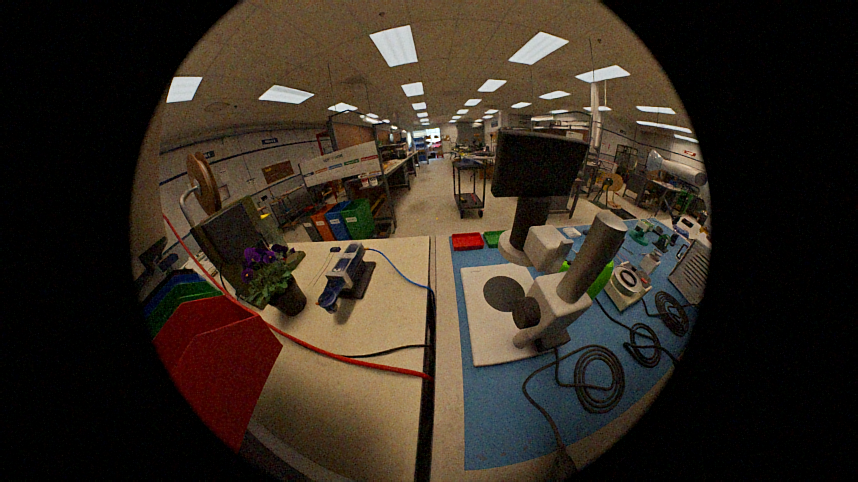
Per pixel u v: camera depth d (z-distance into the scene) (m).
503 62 1.821
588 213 2.052
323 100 2.760
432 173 5.891
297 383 0.178
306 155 4.304
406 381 0.207
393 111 5.907
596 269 0.083
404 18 0.832
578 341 0.180
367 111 5.009
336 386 0.190
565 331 0.181
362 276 0.445
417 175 5.892
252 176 2.422
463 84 3.259
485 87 3.385
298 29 0.538
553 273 0.154
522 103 4.637
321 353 0.238
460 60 1.946
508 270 0.377
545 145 0.134
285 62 0.938
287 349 0.243
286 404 0.130
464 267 0.444
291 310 0.319
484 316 0.283
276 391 0.146
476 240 0.540
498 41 1.199
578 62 0.989
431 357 0.753
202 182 0.228
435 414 0.150
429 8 0.687
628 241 0.333
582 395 0.092
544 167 0.155
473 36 1.177
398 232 2.372
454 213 2.679
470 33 1.115
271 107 1.883
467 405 0.154
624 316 0.158
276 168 3.139
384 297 0.390
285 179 3.522
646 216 1.464
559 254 0.137
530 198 0.182
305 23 0.506
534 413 0.108
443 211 2.801
